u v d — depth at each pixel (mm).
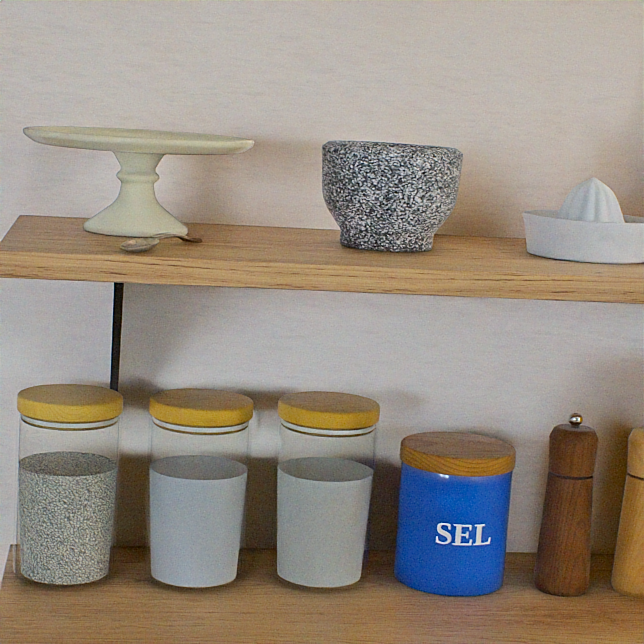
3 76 1446
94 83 1459
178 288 1503
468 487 1422
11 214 1469
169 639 1288
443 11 1493
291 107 1488
